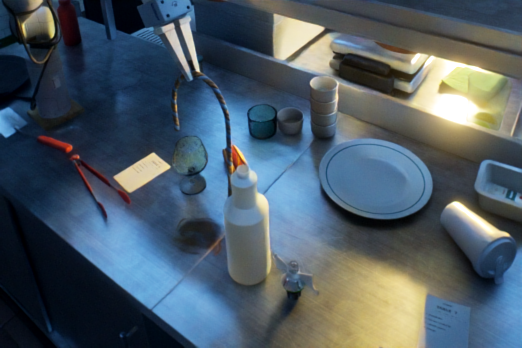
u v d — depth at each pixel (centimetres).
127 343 108.4
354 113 141.3
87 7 281.6
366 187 115.6
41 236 130.1
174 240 103.7
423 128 129.1
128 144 133.4
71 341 150.0
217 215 109.8
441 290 91.1
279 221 107.8
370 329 84.7
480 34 72.1
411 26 78.3
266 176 120.6
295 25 172.2
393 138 132.8
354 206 109.3
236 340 83.5
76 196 116.0
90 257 99.9
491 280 92.5
